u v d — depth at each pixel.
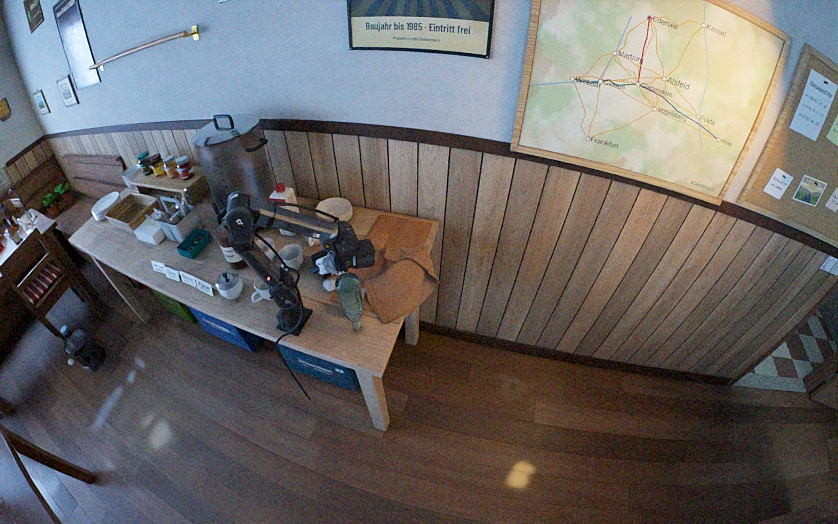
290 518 1.103
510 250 1.293
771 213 0.766
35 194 1.837
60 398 1.262
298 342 0.888
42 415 1.138
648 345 1.432
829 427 1.021
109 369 1.494
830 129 0.489
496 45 0.801
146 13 0.904
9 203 1.555
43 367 1.377
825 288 0.818
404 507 1.178
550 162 0.990
